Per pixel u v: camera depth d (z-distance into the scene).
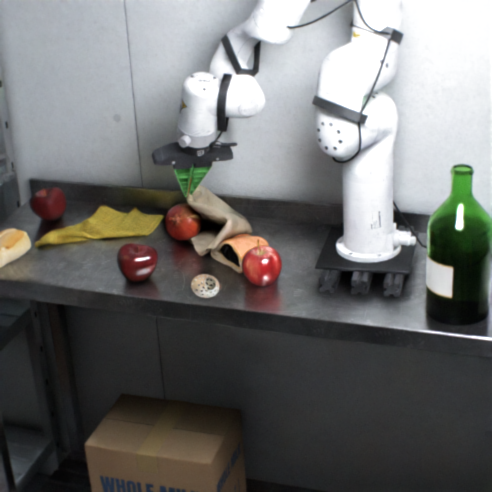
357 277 2.027
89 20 2.327
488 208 2.207
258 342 2.543
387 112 1.972
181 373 2.660
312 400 2.564
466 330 1.889
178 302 2.046
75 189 2.499
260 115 2.290
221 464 2.401
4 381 2.879
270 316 1.990
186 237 2.257
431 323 1.918
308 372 2.533
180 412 2.509
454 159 2.186
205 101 2.010
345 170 2.032
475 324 1.905
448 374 2.408
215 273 2.142
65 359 2.687
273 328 1.999
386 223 2.059
